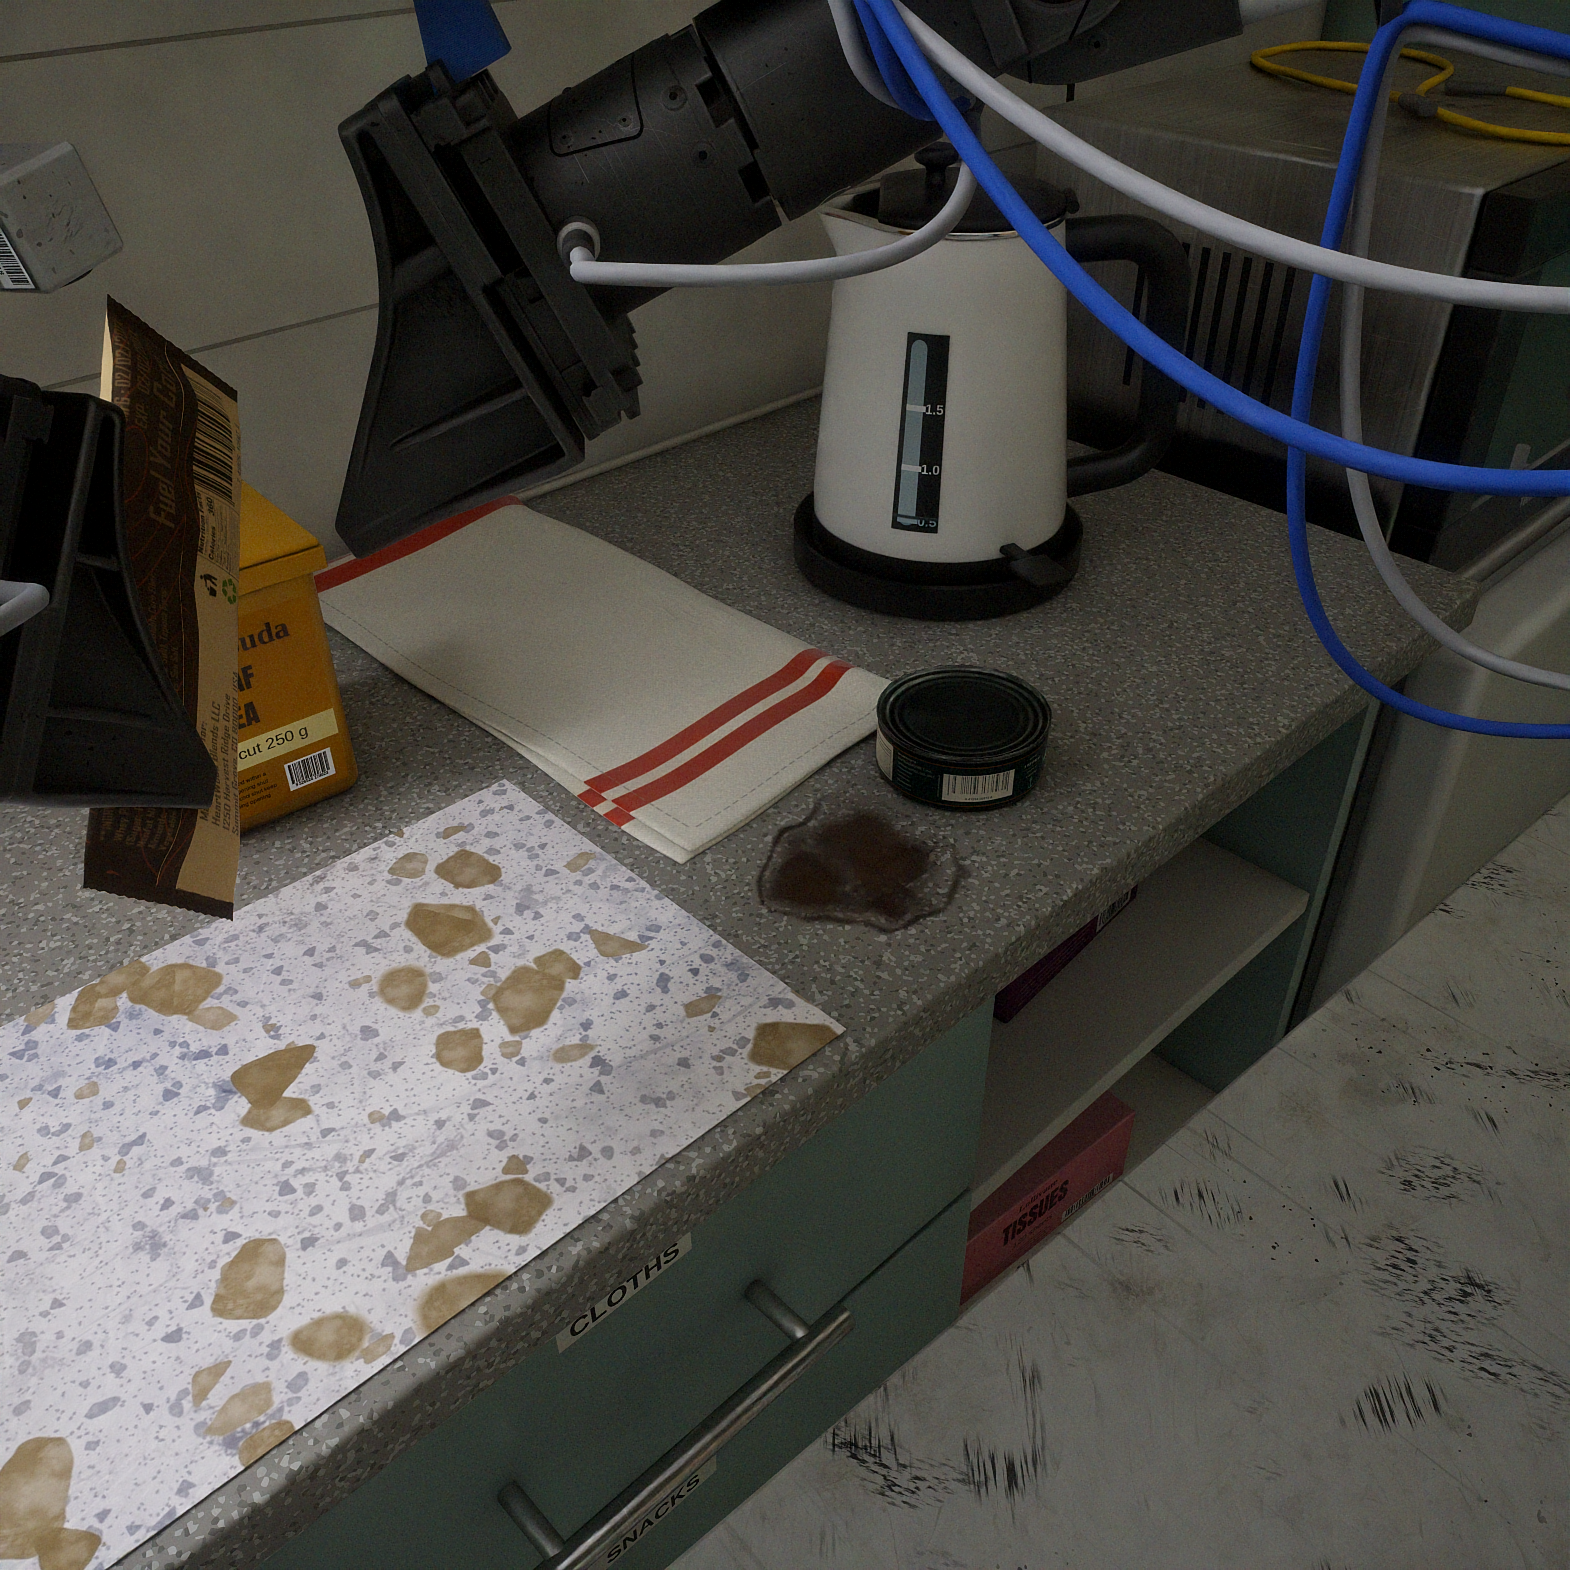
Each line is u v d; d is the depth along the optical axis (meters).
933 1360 0.399
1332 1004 0.513
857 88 0.355
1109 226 0.763
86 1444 0.419
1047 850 0.650
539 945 0.597
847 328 0.782
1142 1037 0.907
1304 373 0.368
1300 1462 0.375
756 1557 0.356
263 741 0.642
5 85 0.650
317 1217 0.485
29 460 0.337
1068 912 0.630
